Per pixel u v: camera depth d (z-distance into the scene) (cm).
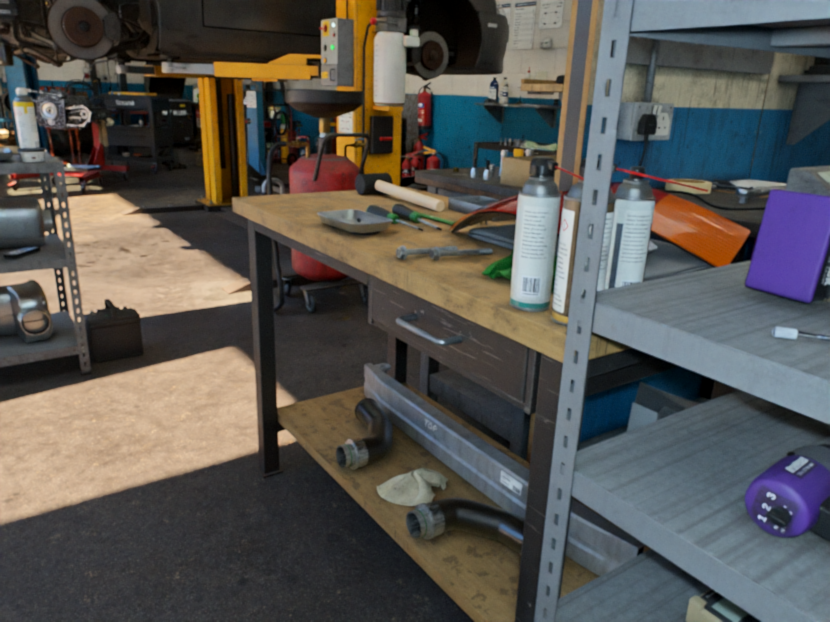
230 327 328.5
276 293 385.4
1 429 226.1
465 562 139.6
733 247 116.4
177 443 220.8
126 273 415.3
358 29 376.4
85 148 1036.8
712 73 176.1
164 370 276.7
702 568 68.7
